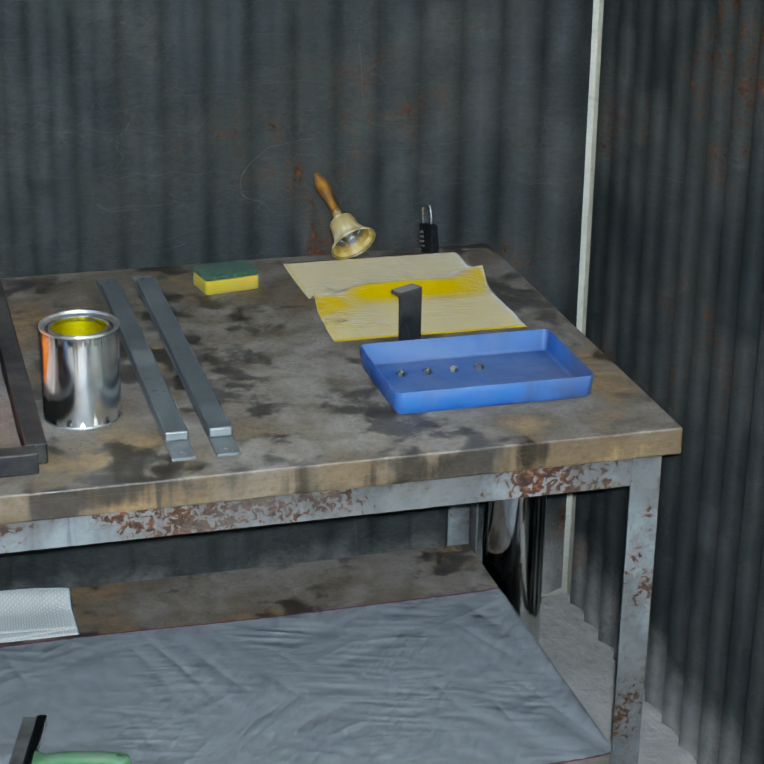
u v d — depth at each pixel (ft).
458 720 9.932
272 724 9.867
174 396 8.959
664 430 8.688
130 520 8.193
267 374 9.235
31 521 8.069
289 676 10.317
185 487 8.135
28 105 10.454
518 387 8.892
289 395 8.993
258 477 8.212
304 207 11.133
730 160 9.556
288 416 8.759
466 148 11.276
